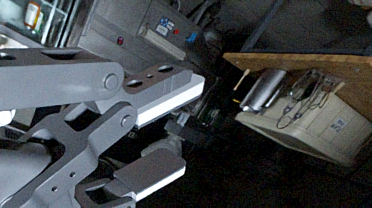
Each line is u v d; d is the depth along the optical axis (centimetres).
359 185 370.0
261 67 133.3
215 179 639.0
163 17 241.5
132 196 14.5
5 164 9.0
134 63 259.4
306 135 132.4
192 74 11.5
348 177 388.5
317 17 207.4
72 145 9.8
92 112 10.9
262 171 487.8
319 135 136.8
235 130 614.9
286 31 245.8
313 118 130.2
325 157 162.6
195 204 675.0
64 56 9.3
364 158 374.7
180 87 11.0
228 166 615.9
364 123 139.6
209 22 295.9
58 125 10.8
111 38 244.8
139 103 10.5
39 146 10.7
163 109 10.8
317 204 451.7
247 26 267.7
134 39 248.2
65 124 10.7
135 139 579.0
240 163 590.4
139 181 14.4
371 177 364.7
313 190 461.2
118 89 9.0
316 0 189.8
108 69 8.3
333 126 135.8
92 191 15.0
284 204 467.4
